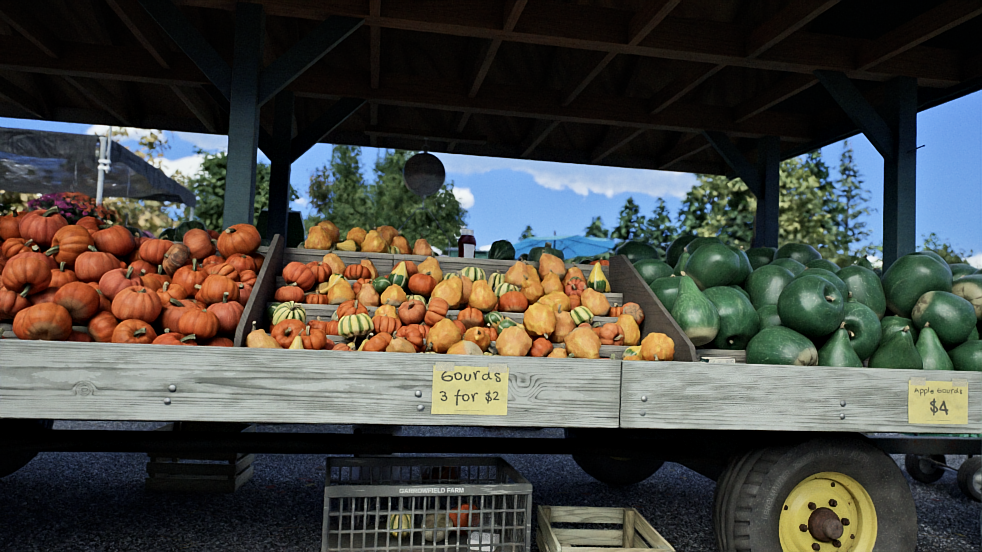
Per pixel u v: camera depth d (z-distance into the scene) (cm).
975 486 406.2
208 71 247.1
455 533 225.9
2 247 212.5
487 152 470.0
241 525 306.7
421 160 410.7
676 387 193.0
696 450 307.5
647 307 233.1
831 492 230.1
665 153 475.5
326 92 350.0
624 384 190.5
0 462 349.3
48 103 416.8
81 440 276.5
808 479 228.2
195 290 211.8
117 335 175.3
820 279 215.1
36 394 165.7
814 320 208.9
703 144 420.3
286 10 253.4
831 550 228.4
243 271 219.7
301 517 320.7
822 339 222.8
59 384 166.7
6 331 188.8
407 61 411.7
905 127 290.9
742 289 249.3
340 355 178.1
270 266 222.4
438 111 445.1
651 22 250.4
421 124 453.5
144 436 283.0
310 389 176.4
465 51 408.0
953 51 296.6
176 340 176.7
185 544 278.5
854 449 224.4
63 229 208.5
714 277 240.5
